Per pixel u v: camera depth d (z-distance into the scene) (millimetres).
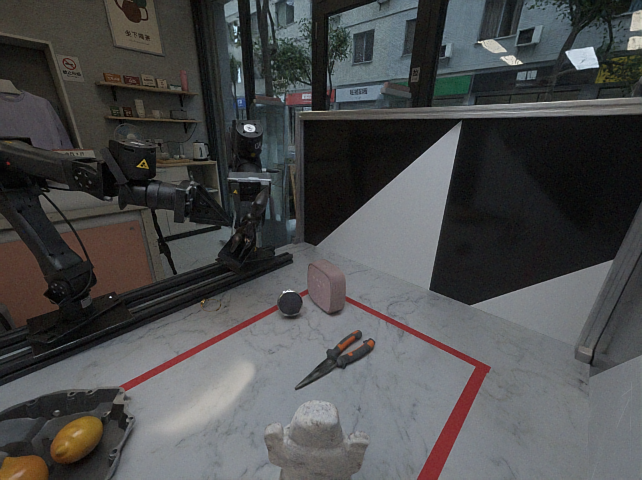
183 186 572
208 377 631
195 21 3222
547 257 744
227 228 3848
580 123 641
